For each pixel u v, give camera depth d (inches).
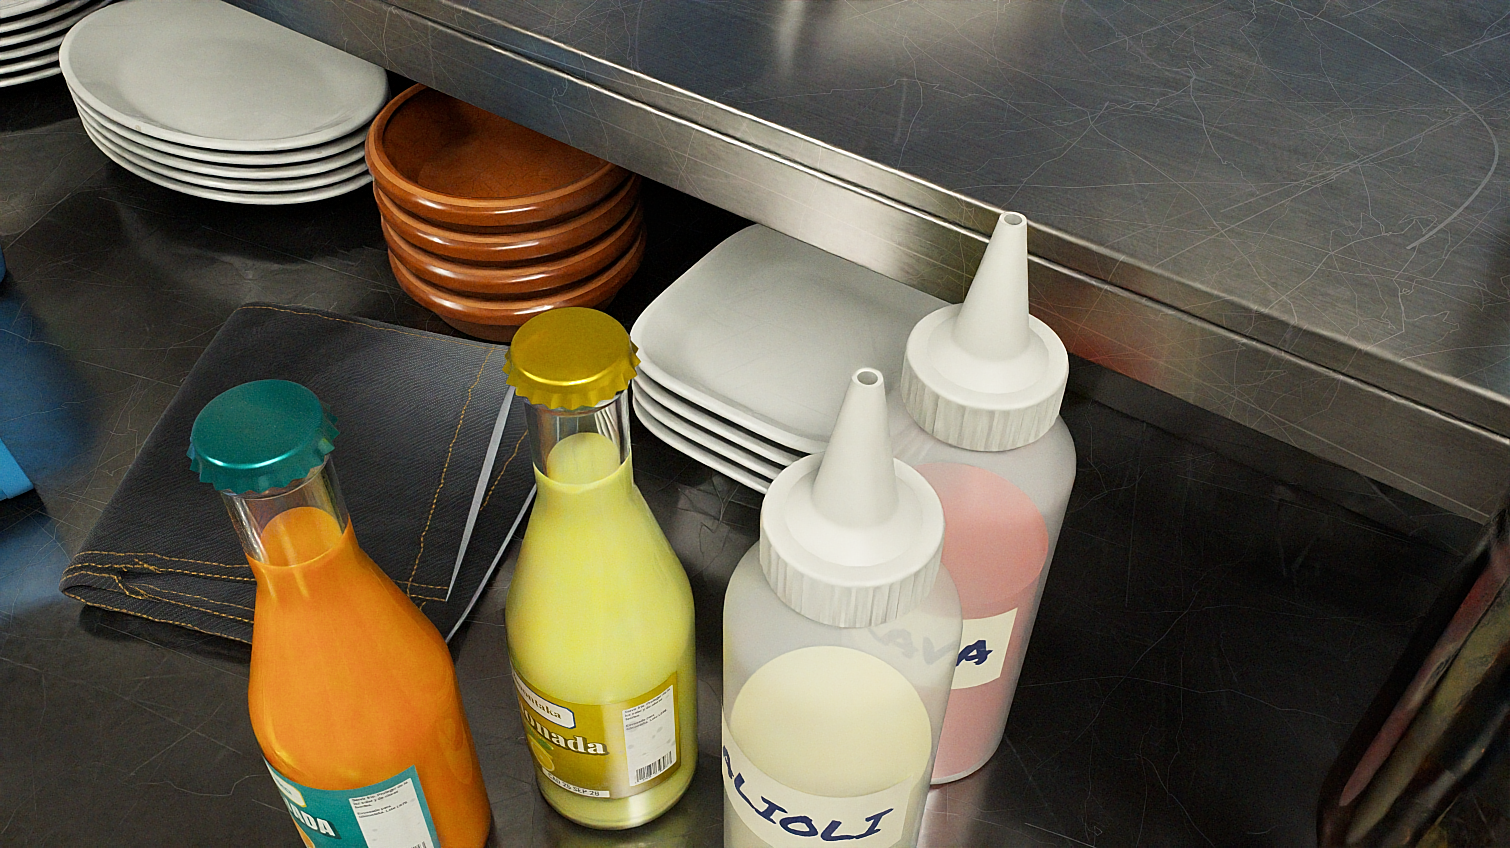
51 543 19.86
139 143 25.23
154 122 25.23
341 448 20.78
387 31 18.60
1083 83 16.16
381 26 18.61
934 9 17.50
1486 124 15.61
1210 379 13.93
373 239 25.47
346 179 25.51
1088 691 18.22
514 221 20.75
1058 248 14.07
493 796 16.93
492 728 17.66
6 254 24.96
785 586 11.55
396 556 19.22
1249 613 19.24
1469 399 12.35
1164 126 15.47
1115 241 13.82
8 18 28.46
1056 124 15.47
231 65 27.21
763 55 16.54
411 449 20.79
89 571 18.51
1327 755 17.55
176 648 18.51
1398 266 13.58
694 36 16.87
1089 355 14.69
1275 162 14.95
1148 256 13.64
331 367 22.04
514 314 22.11
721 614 19.08
